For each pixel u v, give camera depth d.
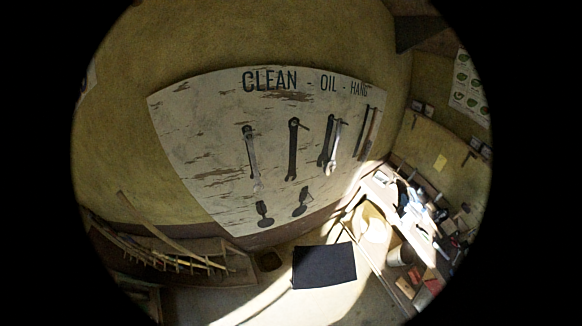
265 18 0.138
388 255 0.522
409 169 0.667
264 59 0.201
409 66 0.359
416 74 0.367
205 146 0.238
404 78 0.403
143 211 0.242
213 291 0.456
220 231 0.506
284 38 0.182
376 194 0.608
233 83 0.193
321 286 0.370
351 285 0.502
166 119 0.165
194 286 0.401
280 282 0.670
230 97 0.206
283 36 0.178
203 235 0.485
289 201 0.498
